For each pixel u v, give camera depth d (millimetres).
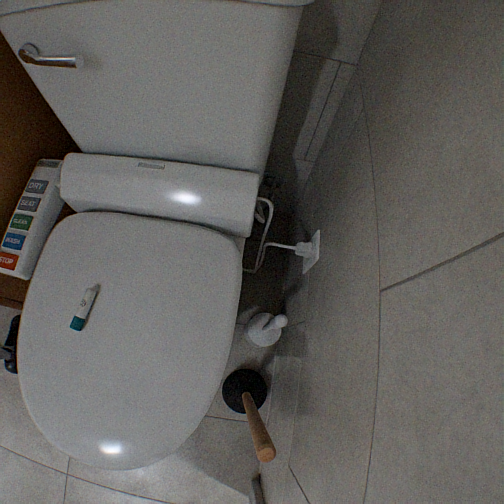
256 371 789
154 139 423
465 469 109
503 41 117
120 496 611
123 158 440
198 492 640
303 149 670
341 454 262
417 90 229
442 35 182
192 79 304
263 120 362
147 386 348
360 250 337
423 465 142
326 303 439
